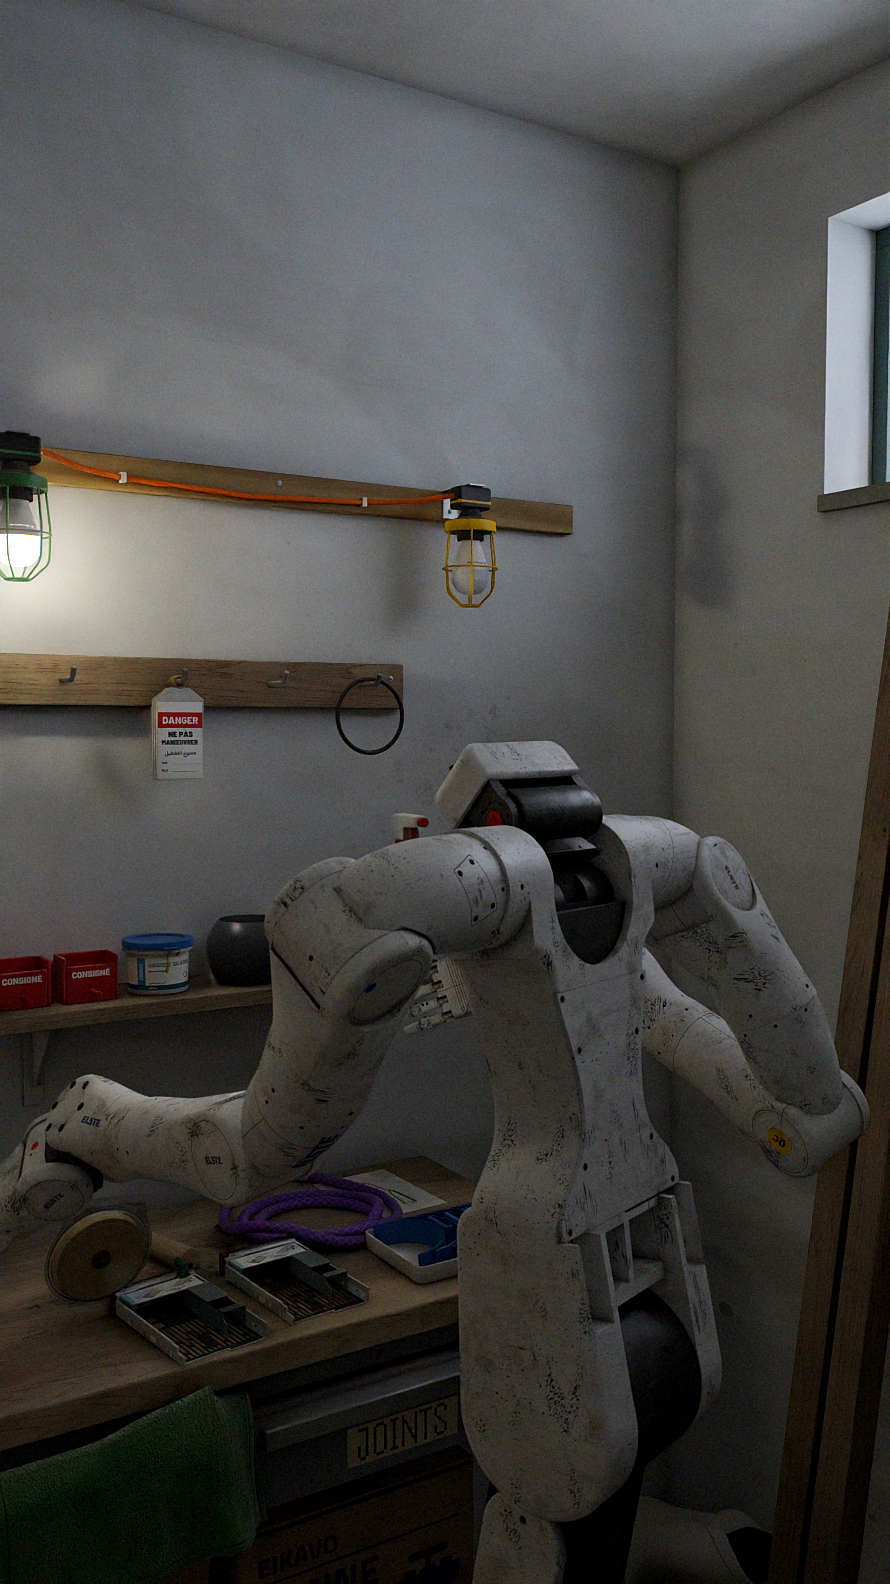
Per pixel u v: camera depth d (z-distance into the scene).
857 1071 1.831
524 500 2.207
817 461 2.124
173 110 1.878
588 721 2.324
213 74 1.907
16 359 1.779
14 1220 1.382
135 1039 1.911
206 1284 1.591
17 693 1.781
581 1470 1.067
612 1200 1.134
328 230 2.015
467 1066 2.221
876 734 1.880
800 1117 1.304
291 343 1.991
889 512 2.007
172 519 1.905
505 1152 1.148
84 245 1.821
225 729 1.963
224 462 1.943
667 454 2.392
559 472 2.266
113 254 1.842
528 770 1.185
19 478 1.671
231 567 1.956
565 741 2.299
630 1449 1.076
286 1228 1.731
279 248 1.974
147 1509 1.358
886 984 1.809
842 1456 1.769
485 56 1.983
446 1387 1.596
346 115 2.022
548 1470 1.088
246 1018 2.002
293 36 1.926
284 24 1.893
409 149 2.083
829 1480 1.782
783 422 2.183
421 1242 1.764
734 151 2.259
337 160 2.018
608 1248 1.155
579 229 2.265
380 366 2.073
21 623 1.799
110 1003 1.755
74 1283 1.538
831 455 2.119
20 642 1.799
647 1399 1.102
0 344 1.768
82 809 1.855
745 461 2.258
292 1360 1.508
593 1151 1.118
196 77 1.894
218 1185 1.142
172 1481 1.374
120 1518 1.344
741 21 1.885
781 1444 2.251
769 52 1.971
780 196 2.174
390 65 2.011
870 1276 1.770
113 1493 1.343
